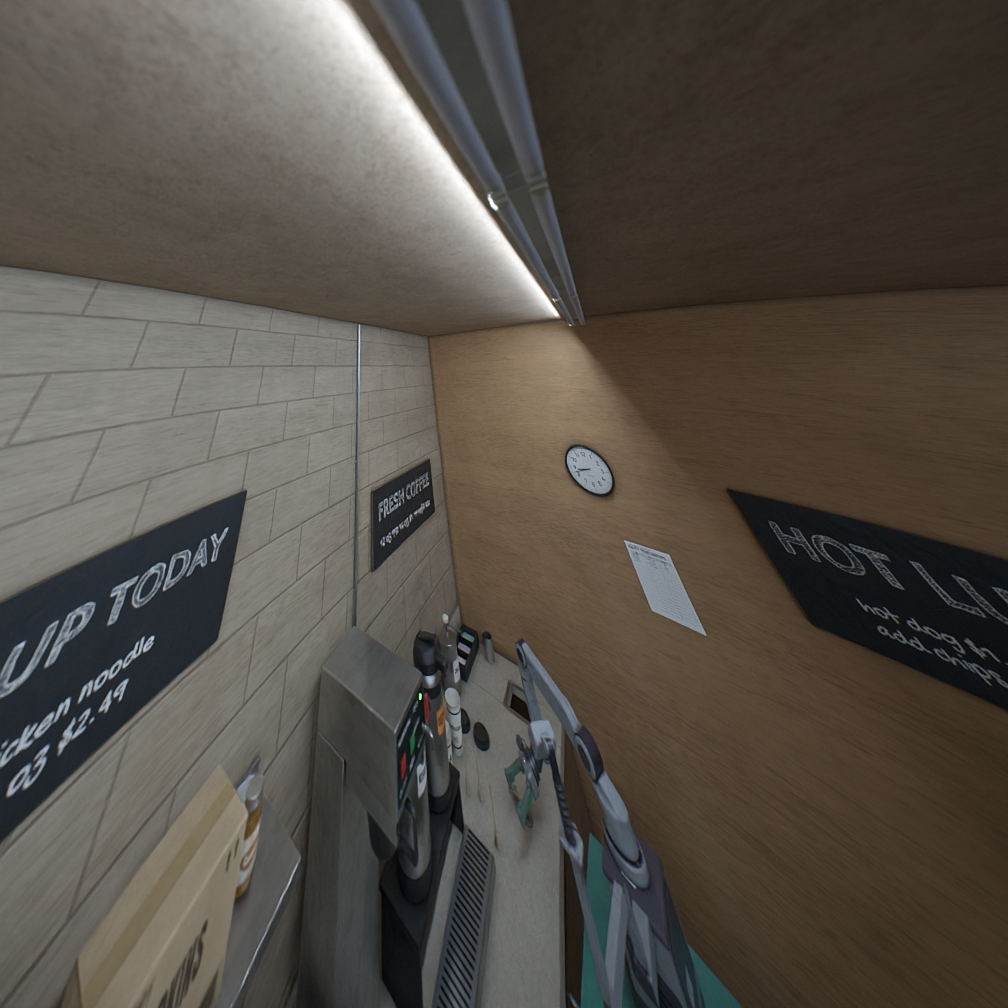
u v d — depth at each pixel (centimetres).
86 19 37.5
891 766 158.8
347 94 46.7
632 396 224.3
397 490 222.8
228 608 126.2
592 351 246.6
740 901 170.2
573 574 215.7
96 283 118.0
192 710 114.4
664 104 52.3
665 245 111.9
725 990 140.3
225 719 120.8
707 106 53.6
